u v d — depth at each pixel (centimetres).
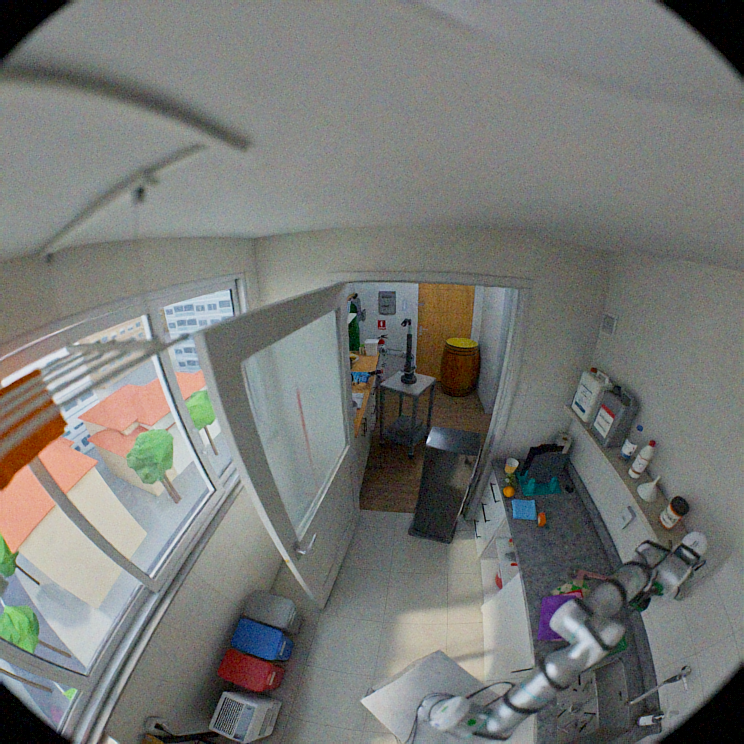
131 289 65.8
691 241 31.1
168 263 80.3
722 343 39.5
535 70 8.4
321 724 53.6
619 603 26.9
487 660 83.4
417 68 11.6
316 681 85.4
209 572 95.0
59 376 28.7
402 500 241.9
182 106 12.3
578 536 100.6
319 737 43.5
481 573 159.3
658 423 74.9
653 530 49.9
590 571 78.6
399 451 311.3
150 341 34.8
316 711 63.1
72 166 12.0
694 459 49.2
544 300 126.9
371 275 136.6
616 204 33.5
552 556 94.6
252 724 35.7
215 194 43.5
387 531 208.9
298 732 45.5
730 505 24.3
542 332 134.7
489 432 180.4
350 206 74.9
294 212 77.7
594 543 92.7
